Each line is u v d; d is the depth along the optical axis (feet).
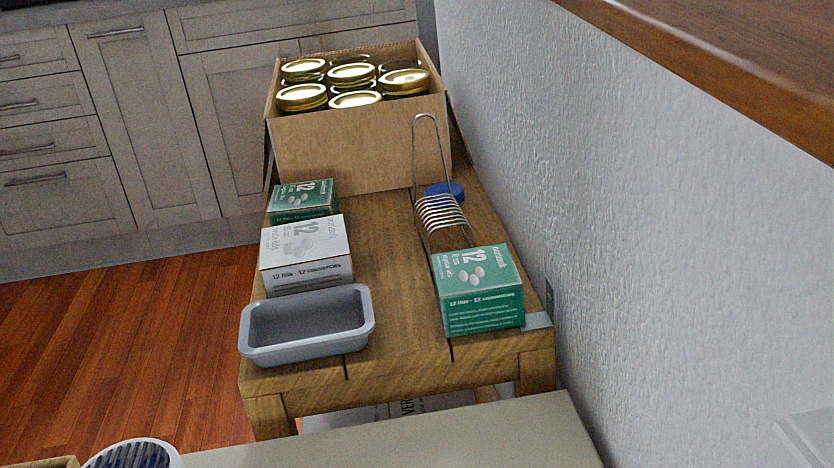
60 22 6.596
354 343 2.000
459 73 3.345
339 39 7.107
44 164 7.370
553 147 1.875
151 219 7.814
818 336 0.827
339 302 2.181
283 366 2.018
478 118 3.007
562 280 2.007
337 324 2.147
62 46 6.825
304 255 2.258
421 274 2.367
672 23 1.076
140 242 8.167
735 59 0.896
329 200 2.603
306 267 2.234
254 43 7.031
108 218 7.776
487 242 2.503
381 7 7.028
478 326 2.030
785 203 0.852
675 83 1.096
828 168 0.761
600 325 1.705
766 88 0.831
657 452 1.444
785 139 0.815
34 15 6.539
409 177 2.983
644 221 1.316
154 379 6.261
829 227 0.775
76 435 5.728
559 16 1.637
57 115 7.141
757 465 1.026
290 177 2.942
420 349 2.012
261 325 2.163
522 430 1.866
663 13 1.138
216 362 6.374
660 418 1.396
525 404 1.950
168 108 7.266
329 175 2.954
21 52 6.831
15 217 7.643
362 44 7.158
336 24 7.032
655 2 1.213
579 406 2.041
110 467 1.529
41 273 8.210
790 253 0.858
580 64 1.541
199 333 6.814
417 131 2.940
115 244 8.142
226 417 5.709
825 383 0.828
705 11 1.118
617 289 1.535
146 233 8.126
